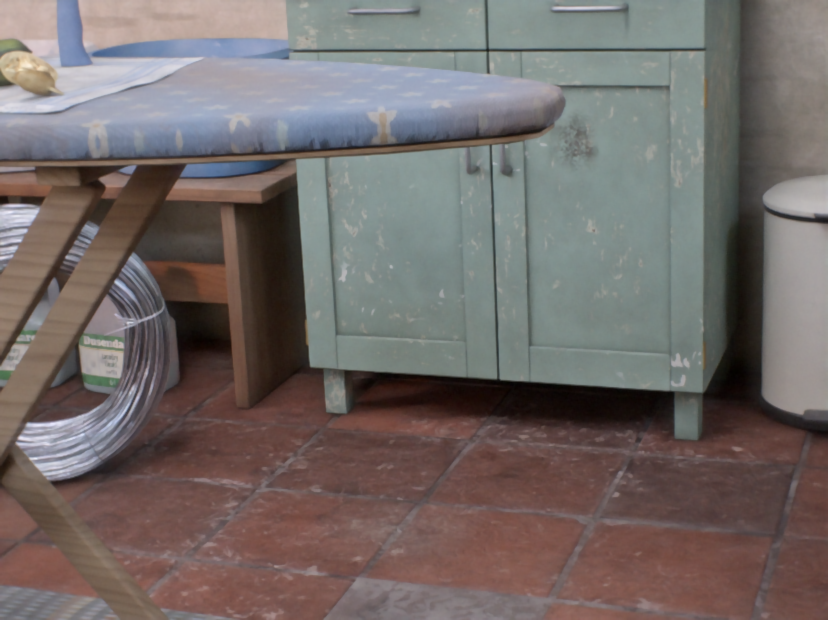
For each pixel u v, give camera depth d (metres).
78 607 2.384
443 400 3.190
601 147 2.794
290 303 3.357
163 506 2.743
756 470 2.773
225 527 2.648
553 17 2.749
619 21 2.714
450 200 2.913
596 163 2.805
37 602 2.405
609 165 2.799
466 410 3.129
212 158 1.205
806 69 3.068
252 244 3.165
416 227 2.950
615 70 2.740
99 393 3.330
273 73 1.404
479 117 1.208
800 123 3.100
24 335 3.342
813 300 2.876
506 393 3.213
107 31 3.531
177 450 2.995
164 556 2.556
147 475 2.887
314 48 2.908
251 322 3.178
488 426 3.047
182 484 2.834
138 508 2.740
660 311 2.843
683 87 2.711
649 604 2.317
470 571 2.447
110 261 1.511
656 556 2.467
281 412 3.170
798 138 3.109
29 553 2.584
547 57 2.772
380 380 3.326
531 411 3.109
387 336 3.032
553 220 2.860
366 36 2.869
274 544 2.575
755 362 3.263
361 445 2.976
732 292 3.146
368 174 2.951
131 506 2.749
